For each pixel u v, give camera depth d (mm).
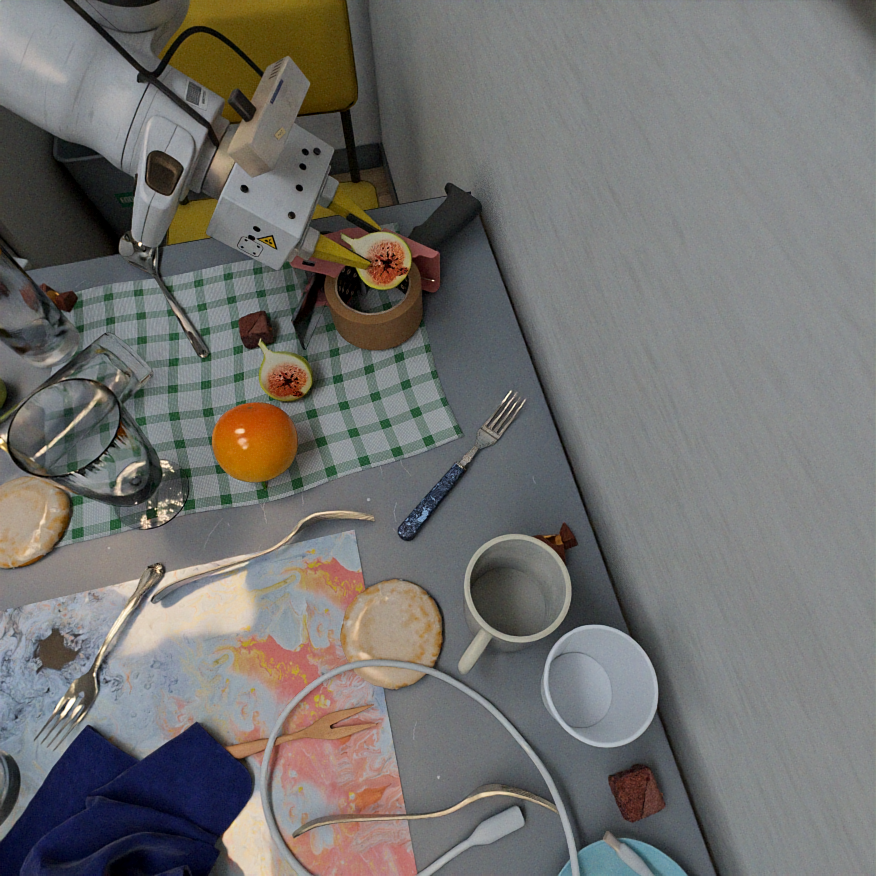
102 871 402
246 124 425
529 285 626
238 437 520
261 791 465
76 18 417
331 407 622
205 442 605
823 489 264
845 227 223
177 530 566
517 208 610
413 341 656
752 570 332
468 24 642
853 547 254
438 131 915
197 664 514
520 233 618
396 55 1151
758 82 251
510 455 599
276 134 429
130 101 429
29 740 489
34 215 1138
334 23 882
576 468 602
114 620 530
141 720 495
